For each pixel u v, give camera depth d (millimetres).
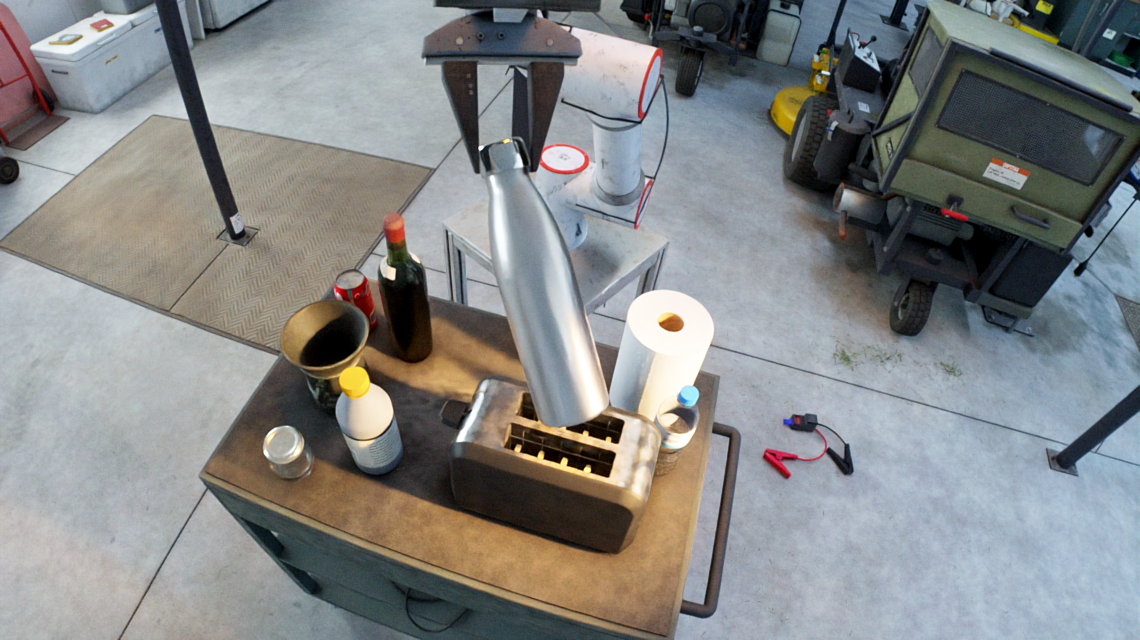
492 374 1045
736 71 3829
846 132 2270
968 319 2465
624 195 1238
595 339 2167
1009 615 1581
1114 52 6151
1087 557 1722
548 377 534
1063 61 1605
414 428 958
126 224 2311
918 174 1802
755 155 3123
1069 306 2637
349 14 3947
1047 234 1783
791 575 1651
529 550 847
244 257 2246
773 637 1526
